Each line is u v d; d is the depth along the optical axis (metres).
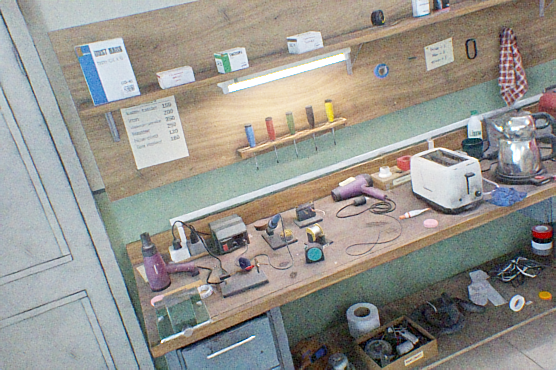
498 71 2.540
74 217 2.003
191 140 2.088
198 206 2.205
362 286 2.652
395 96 2.373
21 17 1.748
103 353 2.202
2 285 1.982
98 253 2.063
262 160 2.251
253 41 2.065
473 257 2.872
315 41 1.979
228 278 1.900
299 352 2.425
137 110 1.980
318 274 1.799
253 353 1.803
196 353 1.720
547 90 2.484
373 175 2.388
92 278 2.097
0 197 1.892
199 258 2.092
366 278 2.647
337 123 2.240
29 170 1.895
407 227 1.977
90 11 1.853
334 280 1.798
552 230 2.940
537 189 2.050
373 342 2.359
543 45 2.591
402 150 2.473
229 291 1.787
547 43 2.596
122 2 1.881
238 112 2.125
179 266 1.942
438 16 2.096
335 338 2.534
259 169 2.258
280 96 2.171
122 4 1.883
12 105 1.822
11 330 2.043
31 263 1.996
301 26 2.118
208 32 1.993
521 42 2.539
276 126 2.203
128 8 1.893
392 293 2.737
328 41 2.107
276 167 2.285
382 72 2.313
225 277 1.790
